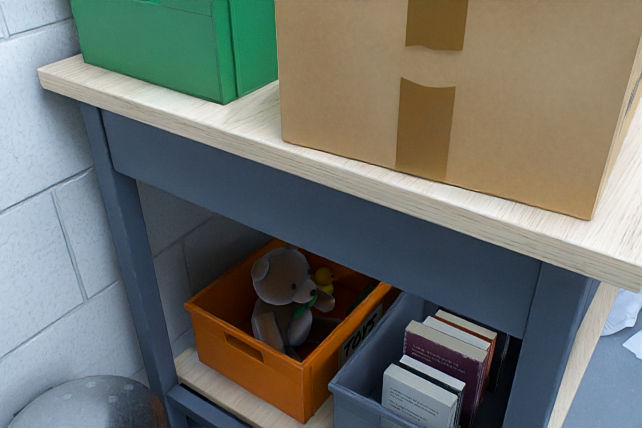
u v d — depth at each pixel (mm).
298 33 535
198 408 1103
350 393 919
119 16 720
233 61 671
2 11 756
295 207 680
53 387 1018
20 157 839
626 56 410
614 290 1333
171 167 782
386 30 491
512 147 485
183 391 1136
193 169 757
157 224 1106
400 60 498
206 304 1132
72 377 1047
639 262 440
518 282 552
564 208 487
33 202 878
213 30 638
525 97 459
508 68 455
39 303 941
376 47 503
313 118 573
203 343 1131
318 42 529
